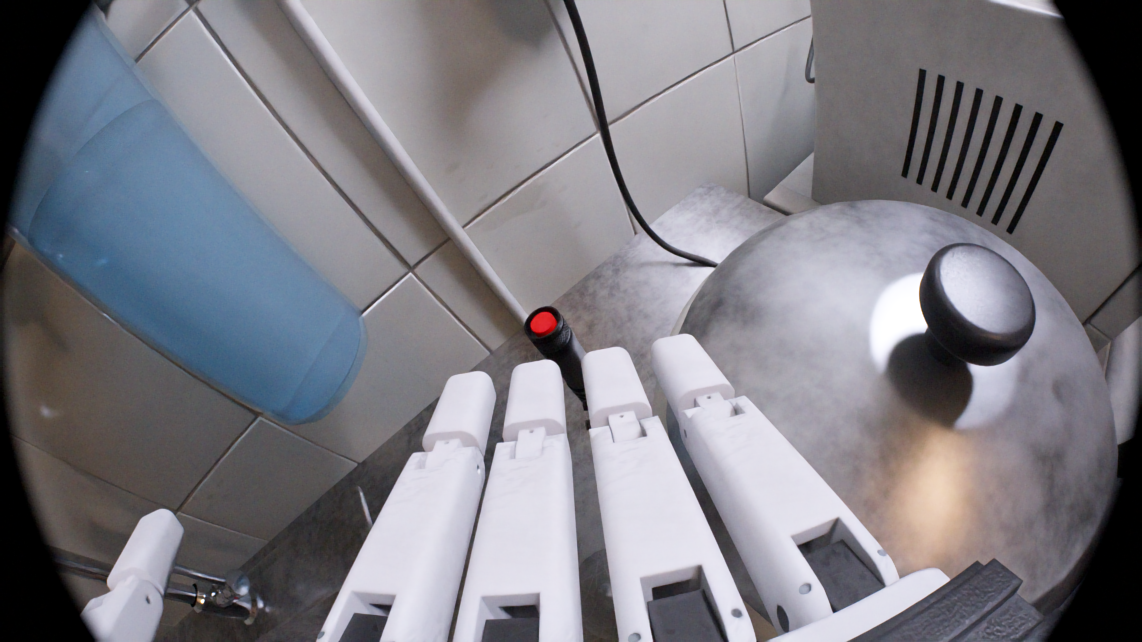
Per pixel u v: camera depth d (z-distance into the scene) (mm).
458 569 53
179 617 297
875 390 92
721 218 381
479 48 221
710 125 379
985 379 74
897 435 82
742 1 299
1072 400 57
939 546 63
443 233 289
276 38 146
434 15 192
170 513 61
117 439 178
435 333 337
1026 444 59
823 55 243
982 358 62
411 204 261
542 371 100
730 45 328
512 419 82
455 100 235
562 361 222
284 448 299
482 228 307
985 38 116
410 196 257
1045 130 113
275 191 198
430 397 374
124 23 81
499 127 265
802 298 125
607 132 273
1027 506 52
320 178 212
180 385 207
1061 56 78
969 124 167
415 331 323
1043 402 61
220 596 239
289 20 141
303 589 286
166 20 97
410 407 366
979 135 164
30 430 113
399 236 269
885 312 102
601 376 92
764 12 321
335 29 164
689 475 120
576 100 284
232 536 304
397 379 339
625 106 311
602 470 61
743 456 56
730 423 65
